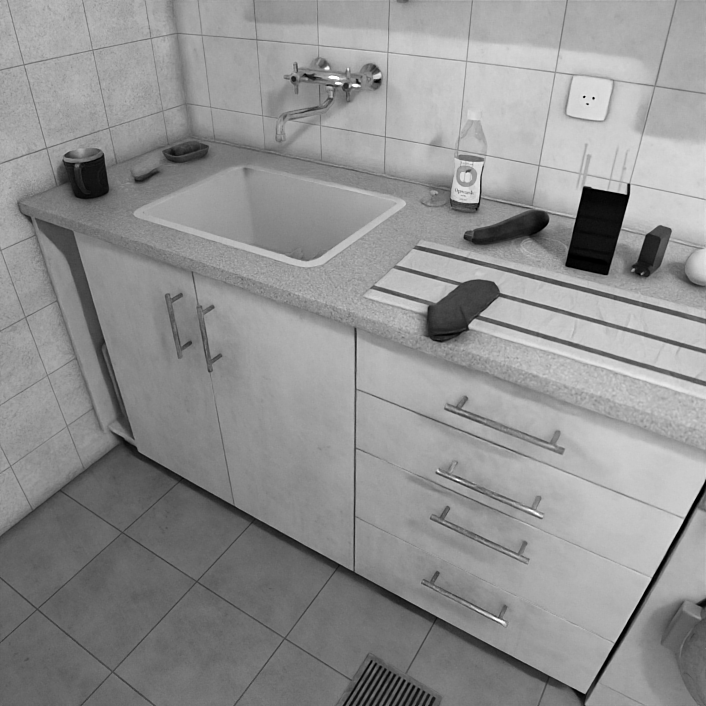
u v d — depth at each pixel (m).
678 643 1.016
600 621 1.111
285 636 1.478
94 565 1.639
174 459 1.740
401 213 1.357
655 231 1.086
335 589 1.584
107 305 1.495
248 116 1.701
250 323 1.218
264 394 1.320
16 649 1.438
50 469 1.803
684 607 0.978
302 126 1.619
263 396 1.326
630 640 1.122
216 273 1.163
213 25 1.601
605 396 0.839
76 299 1.668
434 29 1.296
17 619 1.503
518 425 0.975
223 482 1.646
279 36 1.512
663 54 1.088
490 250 1.207
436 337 0.944
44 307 1.609
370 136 1.523
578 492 0.979
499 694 1.357
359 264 1.159
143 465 1.946
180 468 1.750
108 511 1.793
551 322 0.988
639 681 1.170
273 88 1.605
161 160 1.673
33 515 1.777
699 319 0.990
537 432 0.961
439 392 1.033
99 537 1.716
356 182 1.517
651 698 1.177
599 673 1.269
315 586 1.592
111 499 1.831
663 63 1.096
